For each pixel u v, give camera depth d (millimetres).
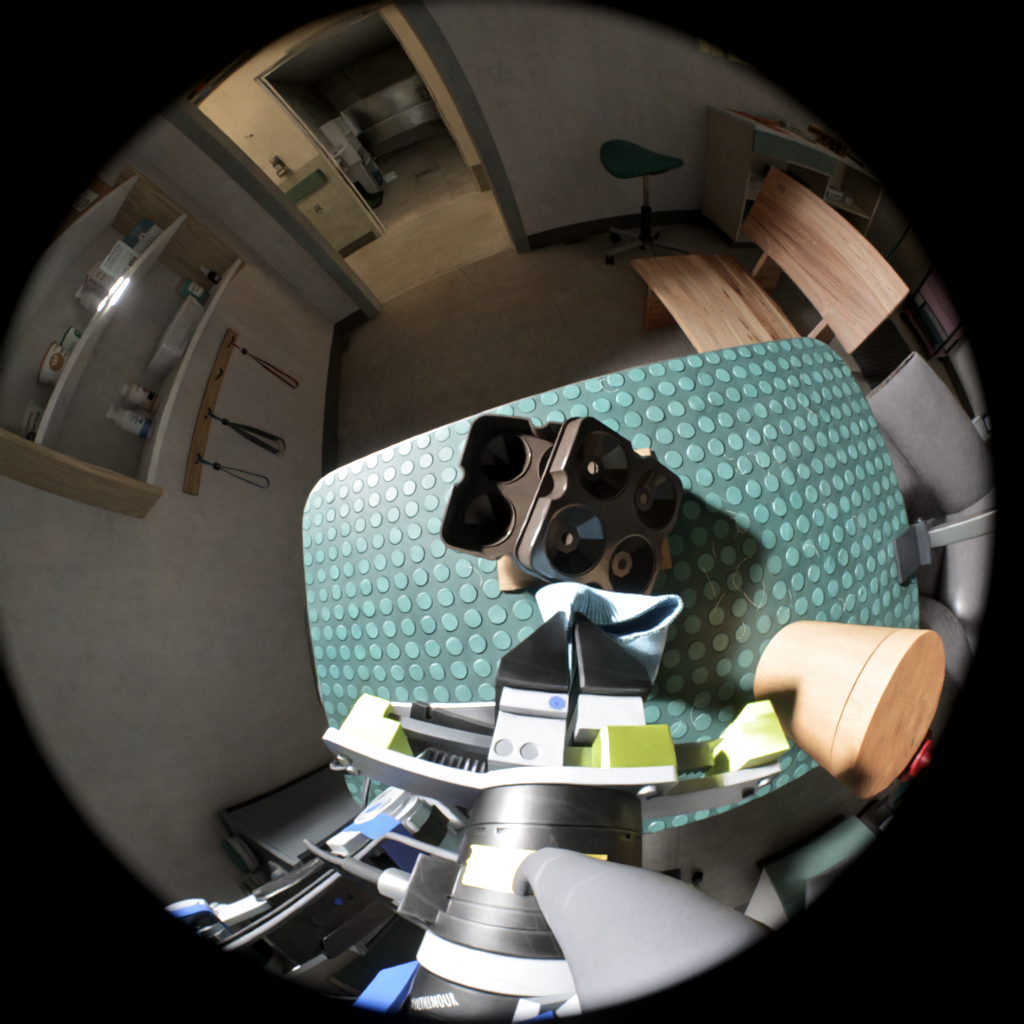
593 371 1191
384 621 360
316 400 1463
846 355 750
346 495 421
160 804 234
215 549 783
